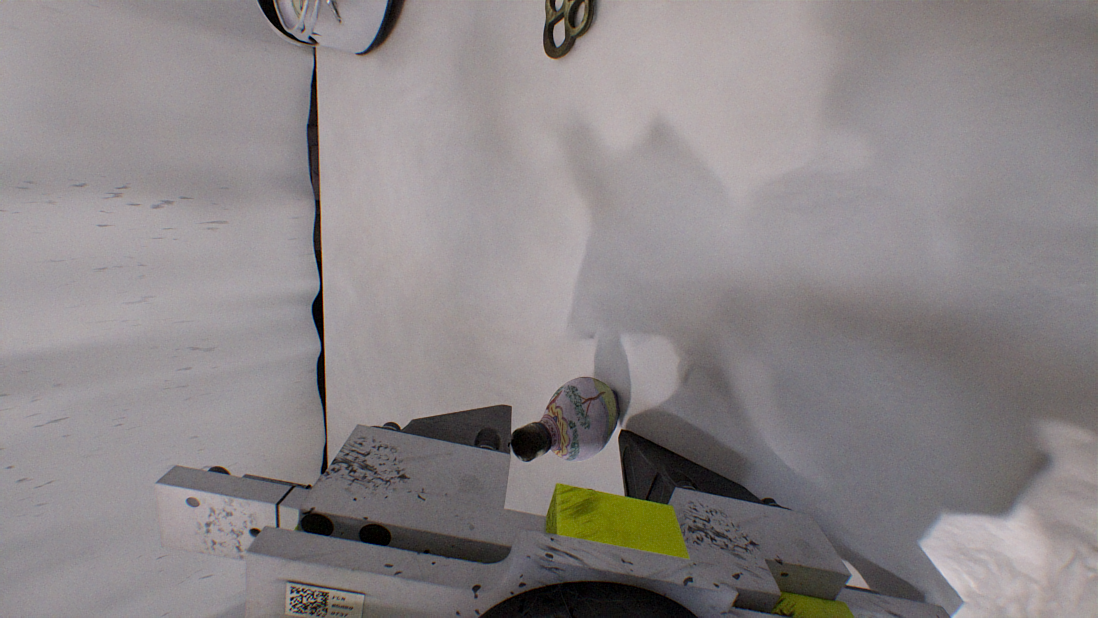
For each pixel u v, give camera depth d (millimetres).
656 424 188
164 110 343
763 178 145
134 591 437
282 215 410
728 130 151
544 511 250
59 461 364
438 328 300
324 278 436
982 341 114
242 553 111
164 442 408
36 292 319
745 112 146
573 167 199
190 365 397
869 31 121
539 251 222
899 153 120
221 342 418
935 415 123
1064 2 97
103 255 341
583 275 205
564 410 175
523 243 230
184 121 353
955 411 120
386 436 120
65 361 351
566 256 210
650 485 149
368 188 342
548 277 220
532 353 237
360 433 119
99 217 328
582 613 81
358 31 271
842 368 137
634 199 180
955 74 111
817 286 139
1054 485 109
